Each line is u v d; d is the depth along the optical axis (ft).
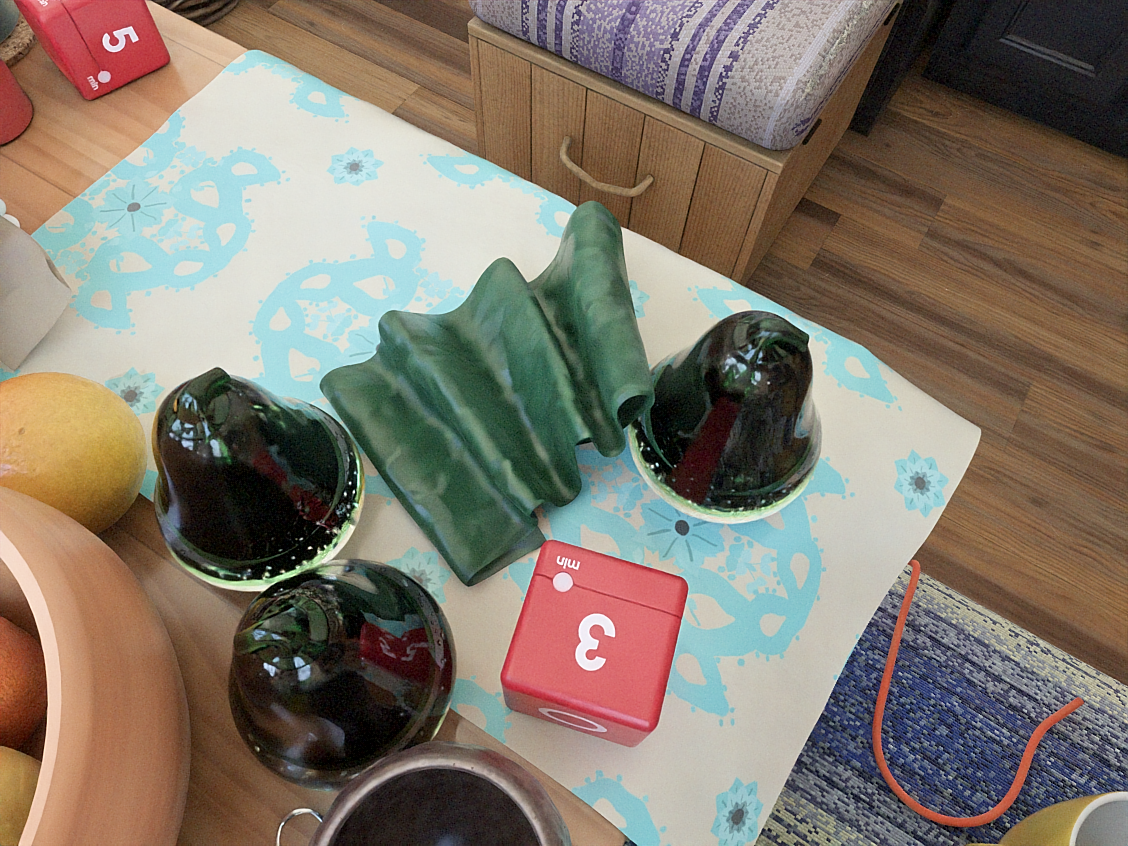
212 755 1.106
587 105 3.673
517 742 1.118
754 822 1.174
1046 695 1.940
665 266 1.492
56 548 0.833
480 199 1.545
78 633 0.773
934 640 1.992
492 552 1.205
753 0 3.228
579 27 3.333
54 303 1.349
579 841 1.068
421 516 1.215
